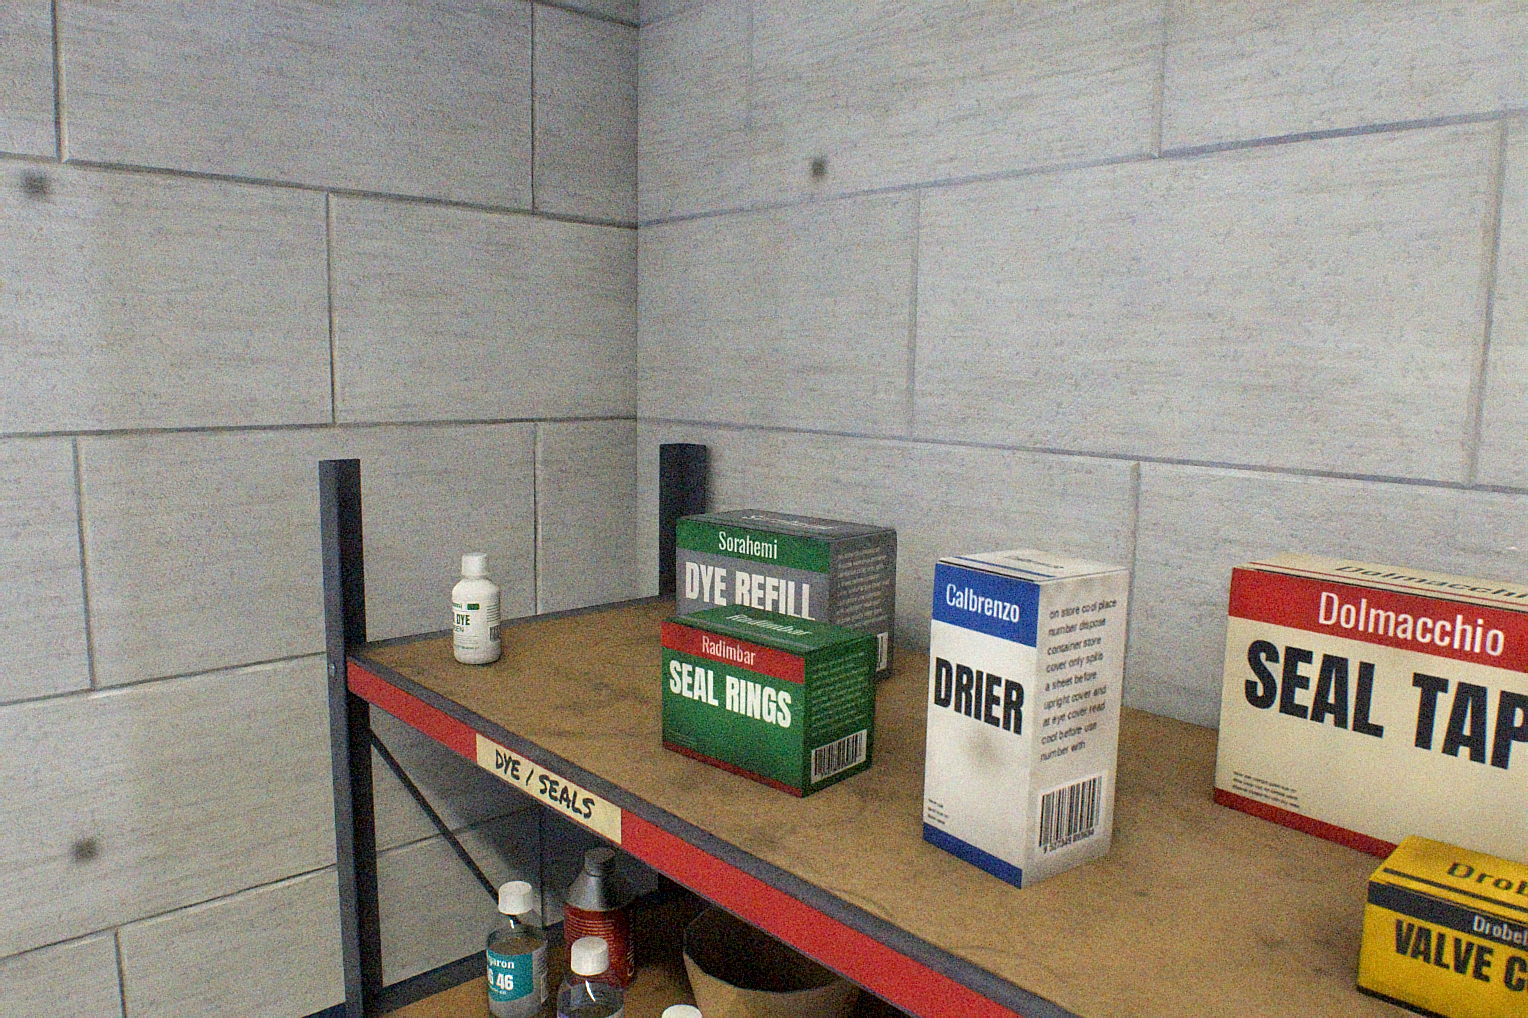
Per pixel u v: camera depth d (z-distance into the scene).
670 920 1.139
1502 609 0.495
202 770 0.971
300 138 0.965
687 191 1.152
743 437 1.123
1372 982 0.419
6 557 0.847
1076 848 0.531
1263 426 0.729
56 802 0.891
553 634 0.978
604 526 1.246
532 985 0.917
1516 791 0.494
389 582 1.075
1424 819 0.527
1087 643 0.515
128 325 0.889
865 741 0.658
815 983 0.919
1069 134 0.817
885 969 0.471
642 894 1.329
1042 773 0.507
